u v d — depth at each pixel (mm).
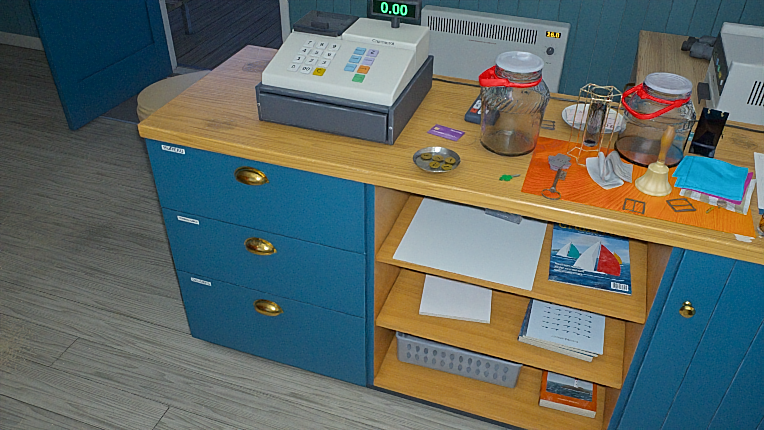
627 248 1788
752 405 1580
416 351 2059
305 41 1741
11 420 2030
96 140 3438
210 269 1960
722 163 1549
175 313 2420
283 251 1810
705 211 1417
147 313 2417
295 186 1658
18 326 2352
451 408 2075
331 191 1628
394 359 2121
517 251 1772
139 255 2686
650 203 1445
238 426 2029
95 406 2078
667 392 1645
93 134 3488
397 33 1737
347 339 1938
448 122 1737
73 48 3376
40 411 2059
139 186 3096
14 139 3429
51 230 2809
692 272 1423
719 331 1488
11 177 3137
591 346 1784
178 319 2395
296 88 1649
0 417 2038
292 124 1695
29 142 3407
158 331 2346
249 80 1925
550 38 3124
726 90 2088
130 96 3828
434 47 3343
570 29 3178
